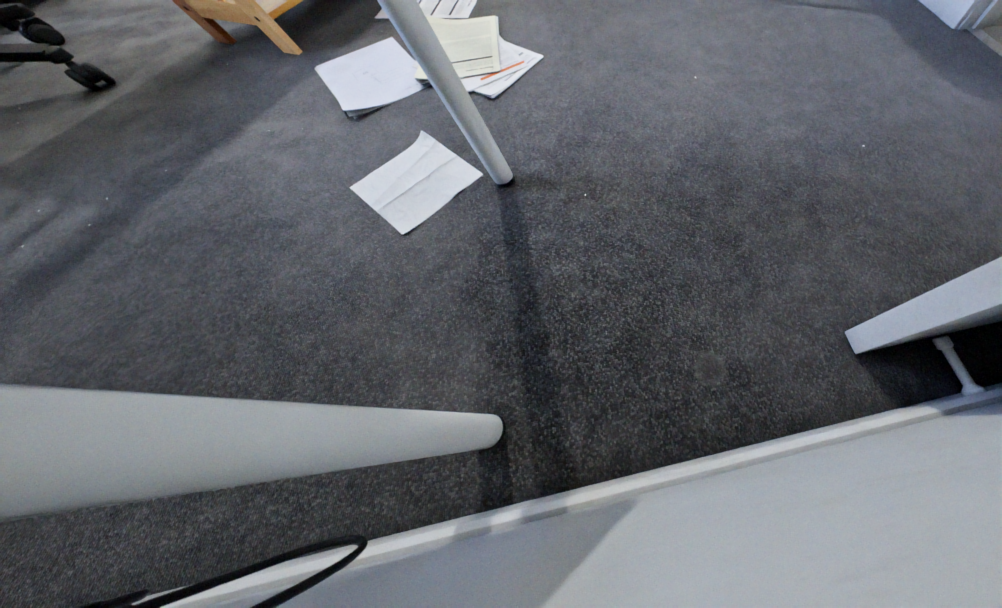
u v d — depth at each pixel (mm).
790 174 674
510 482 411
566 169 677
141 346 492
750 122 754
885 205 635
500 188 651
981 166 689
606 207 629
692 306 529
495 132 732
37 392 109
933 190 655
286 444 175
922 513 155
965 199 644
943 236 600
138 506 397
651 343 499
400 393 462
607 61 873
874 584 112
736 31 953
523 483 411
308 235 592
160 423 131
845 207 632
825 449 358
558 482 411
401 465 419
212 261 565
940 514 150
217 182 654
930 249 586
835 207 632
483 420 388
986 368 484
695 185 658
